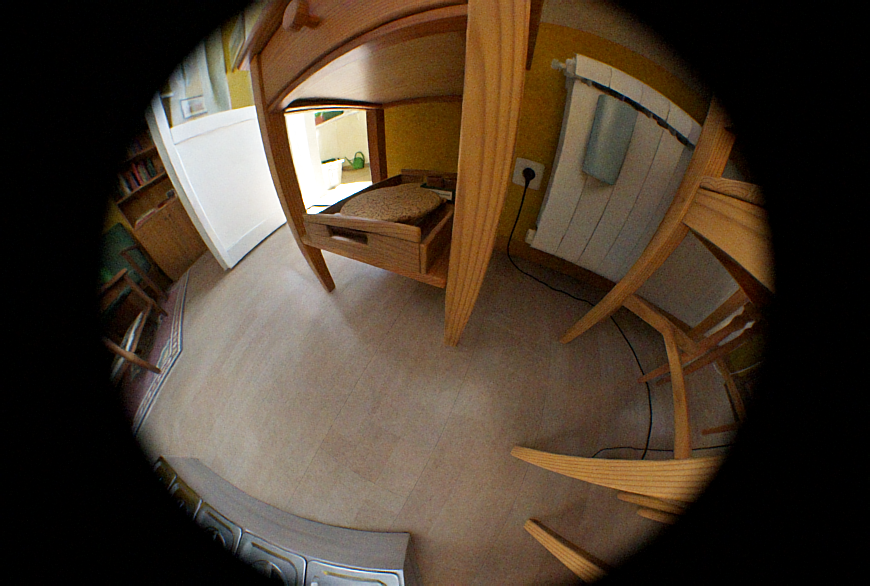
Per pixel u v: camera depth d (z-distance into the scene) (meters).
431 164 0.482
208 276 0.478
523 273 0.522
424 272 0.214
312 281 0.476
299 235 0.290
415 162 0.492
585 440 0.170
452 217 0.246
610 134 0.124
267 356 0.285
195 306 0.315
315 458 0.157
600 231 0.298
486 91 0.062
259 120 0.097
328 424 0.217
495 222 0.136
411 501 0.129
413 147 0.452
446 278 0.217
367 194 0.314
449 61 0.092
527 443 0.201
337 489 0.122
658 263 0.113
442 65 0.103
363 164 2.097
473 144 0.096
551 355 0.331
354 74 0.101
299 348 0.320
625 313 0.399
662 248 0.099
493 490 0.140
